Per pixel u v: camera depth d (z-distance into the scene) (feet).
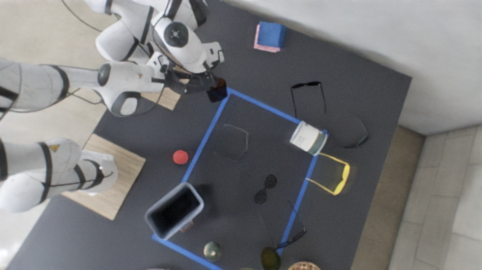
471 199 4.331
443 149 5.439
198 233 3.422
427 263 4.633
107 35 2.681
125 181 3.563
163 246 3.387
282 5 4.187
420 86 4.557
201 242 3.395
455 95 4.389
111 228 3.445
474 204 4.244
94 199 3.509
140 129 3.767
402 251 5.301
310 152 3.466
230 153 3.674
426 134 6.101
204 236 3.413
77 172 2.837
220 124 3.776
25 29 6.944
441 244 4.508
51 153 2.372
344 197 3.519
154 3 6.013
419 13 3.252
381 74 3.948
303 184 3.563
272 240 3.260
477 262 3.830
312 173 3.599
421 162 5.906
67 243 3.406
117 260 3.352
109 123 3.792
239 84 3.924
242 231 3.424
